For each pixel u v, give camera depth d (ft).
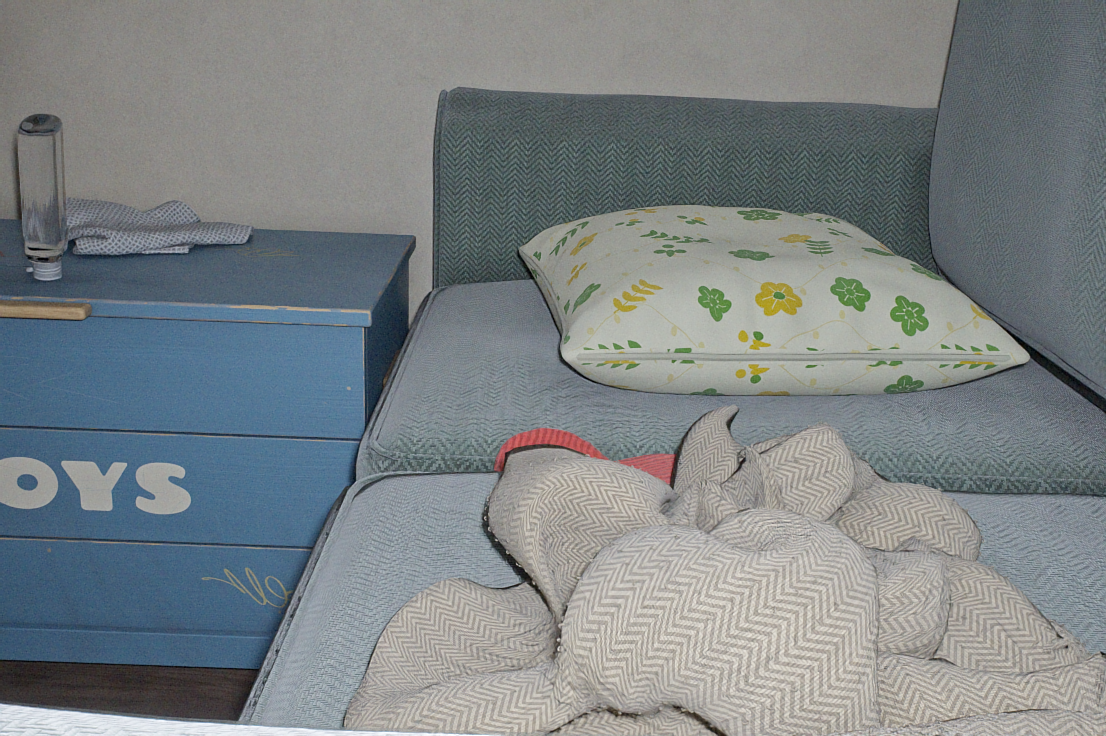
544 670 1.428
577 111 4.410
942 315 3.014
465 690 1.438
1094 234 2.881
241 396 3.827
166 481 3.918
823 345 2.975
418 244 5.043
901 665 1.447
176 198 4.988
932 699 1.383
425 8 4.750
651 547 1.431
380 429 2.932
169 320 3.750
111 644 4.062
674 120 4.389
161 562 4.010
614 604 1.377
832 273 3.075
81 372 3.805
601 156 4.312
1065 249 3.020
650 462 2.456
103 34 4.786
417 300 5.118
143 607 4.062
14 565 4.016
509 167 4.329
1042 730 1.242
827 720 1.326
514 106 4.416
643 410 2.932
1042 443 2.883
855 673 1.341
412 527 2.243
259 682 1.830
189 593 4.045
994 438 2.889
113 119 4.889
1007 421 3.009
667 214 3.551
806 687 1.328
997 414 3.055
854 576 1.403
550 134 4.334
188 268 4.133
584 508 1.743
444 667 1.702
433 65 4.817
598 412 2.928
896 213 4.392
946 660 1.536
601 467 1.756
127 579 4.030
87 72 4.832
